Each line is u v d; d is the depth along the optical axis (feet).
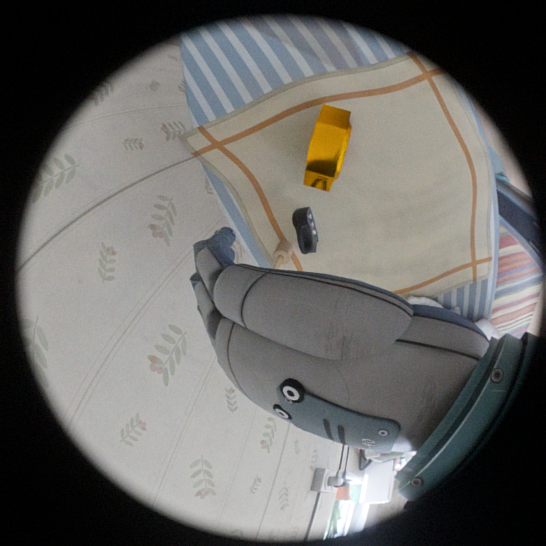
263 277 0.241
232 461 0.948
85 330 0.573
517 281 3.289
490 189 0.615
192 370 0.962
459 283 0.905
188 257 1.120
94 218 0.673
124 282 0.769
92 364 0.560
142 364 0.749
